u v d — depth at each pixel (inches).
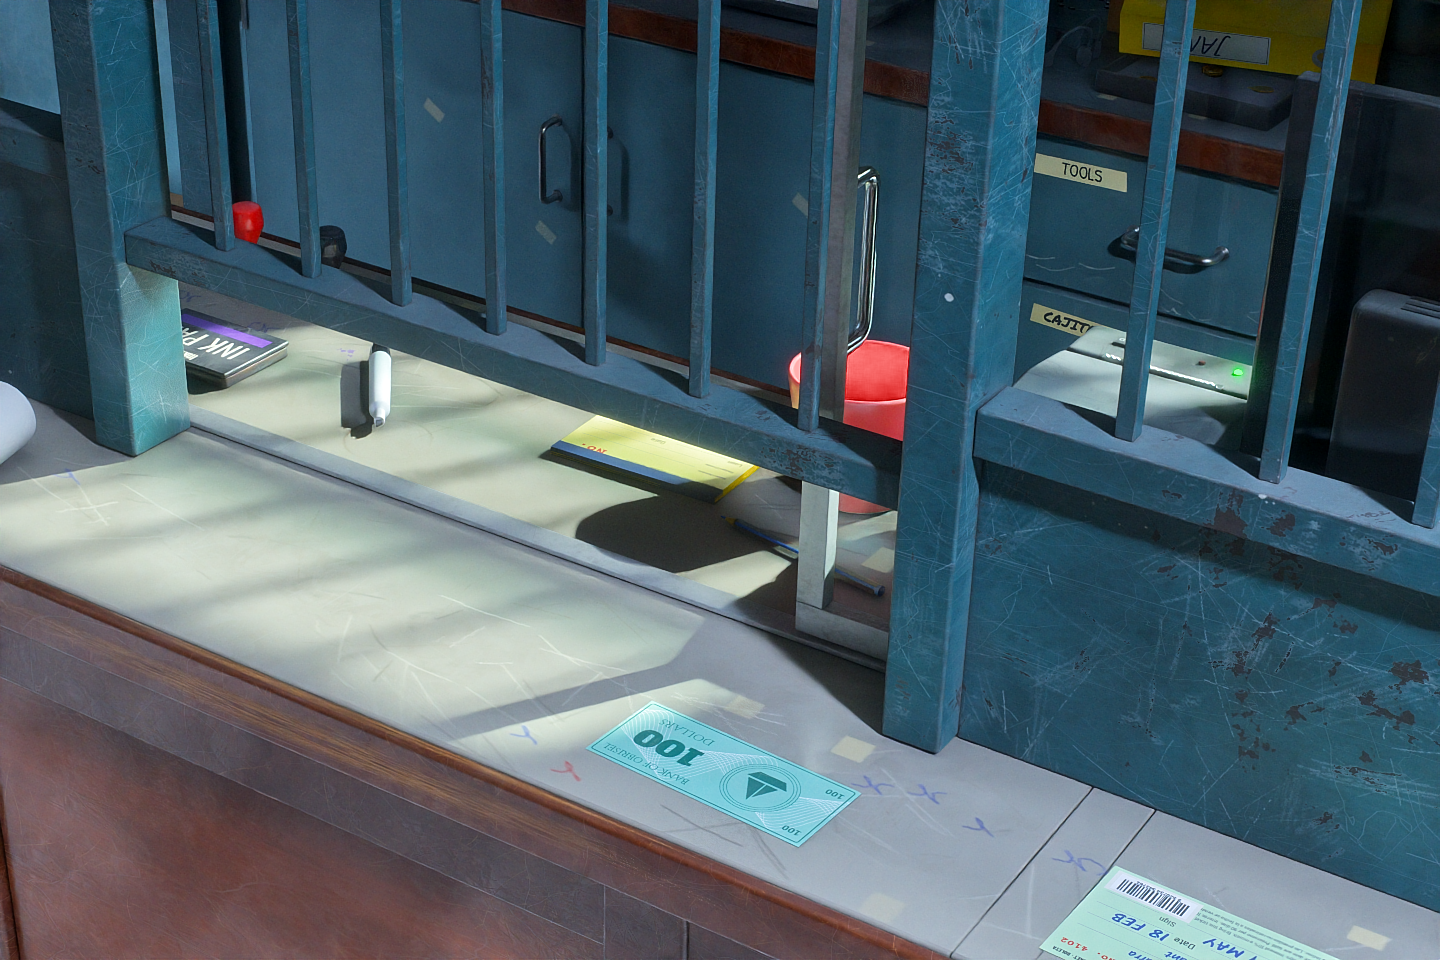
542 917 57.86
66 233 67.72
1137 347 50.29
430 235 134.82
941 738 56.42
